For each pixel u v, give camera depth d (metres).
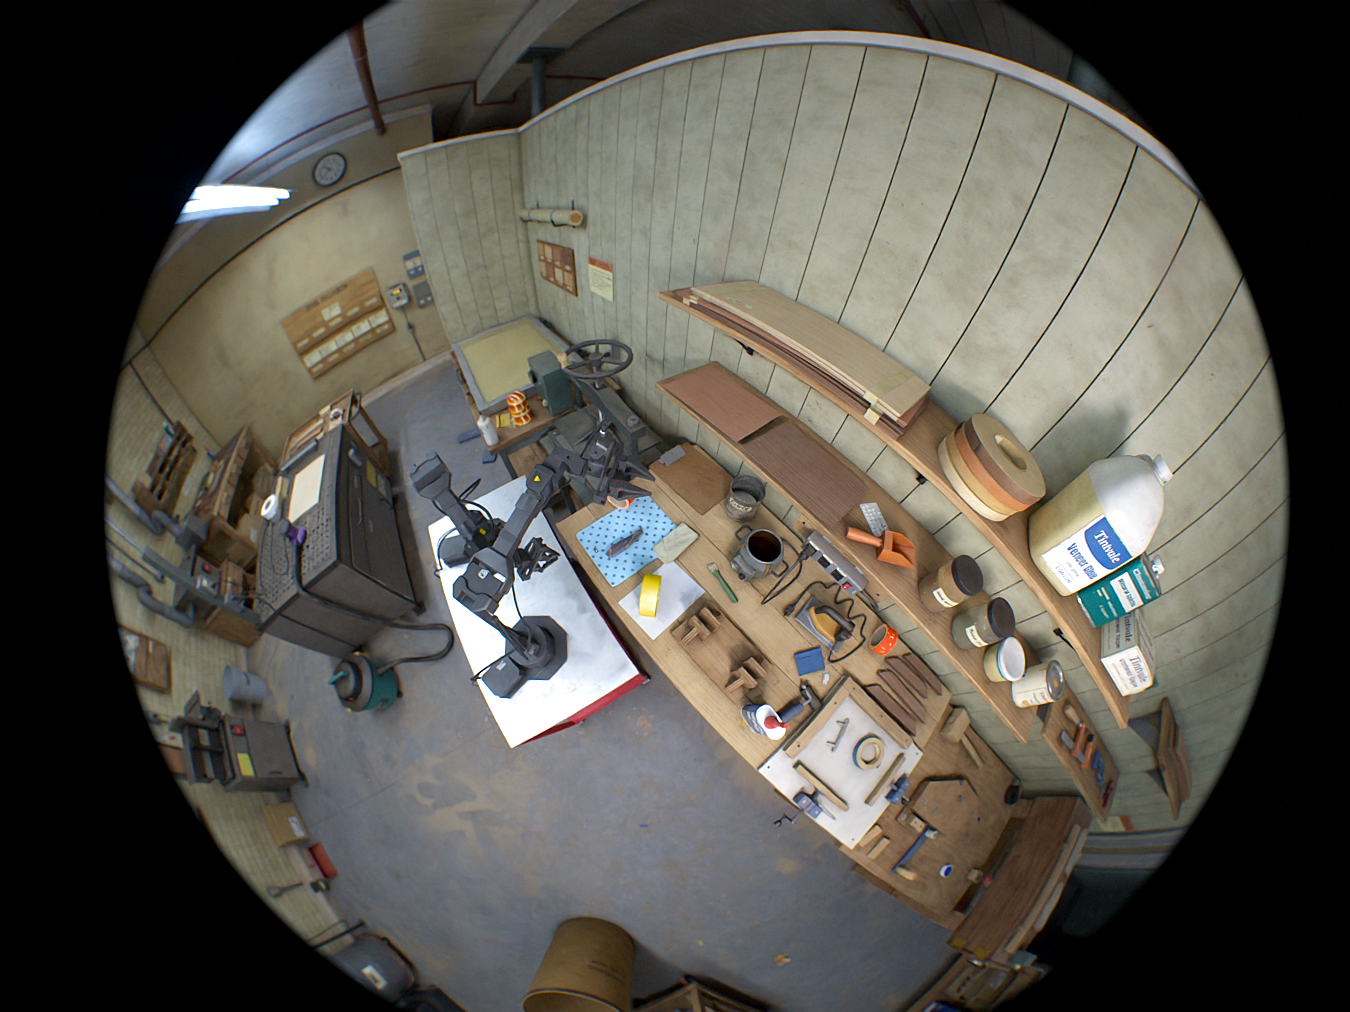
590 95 0.566
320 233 0.935
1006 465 0.345
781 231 0.607
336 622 0.990
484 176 1.082
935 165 0.269
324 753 0.762
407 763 0.997
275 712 0.696
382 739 1.021
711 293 0.608
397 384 2.778
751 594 1.043
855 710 0.817
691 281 0.929
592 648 0.858
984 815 0.561
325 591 0.871
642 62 0.962
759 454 0.791
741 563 1.023
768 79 0.304
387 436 2.347
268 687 0.766
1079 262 0.182
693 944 0.629
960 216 0.308
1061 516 0.310
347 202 0.944
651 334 1.266
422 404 2.648
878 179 0.367
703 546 1.127
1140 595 0.189
